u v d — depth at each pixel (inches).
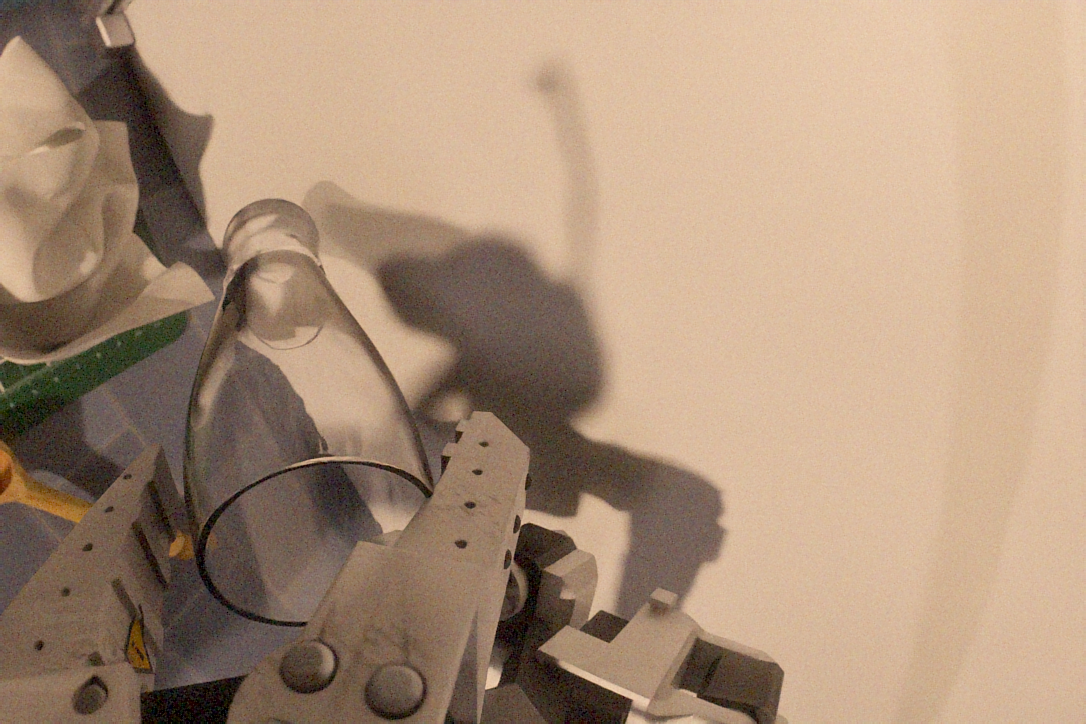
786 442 9.14
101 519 2.92
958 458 8.01
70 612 2.22
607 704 5.30
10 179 5.40
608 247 8.33
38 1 16.28
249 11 7.94
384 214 9.45
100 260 7.78
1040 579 8.65
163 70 9.28
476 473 3.97
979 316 6.69
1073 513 7.62
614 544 12.40
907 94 5.61
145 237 9.93
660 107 6.87
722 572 11.69
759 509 10.24
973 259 6.33
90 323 8.55
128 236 8.73
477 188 8.53
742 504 10.32
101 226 7.76
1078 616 8.76
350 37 7.70
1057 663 9.72
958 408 7.56
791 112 6.30
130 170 9.18
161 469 3.72
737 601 12.13
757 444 9.39
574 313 9.23
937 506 8.68
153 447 3.74
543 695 5.20
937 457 8.16
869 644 11.50
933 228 6.35
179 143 10.27
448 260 9.53
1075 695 10.12
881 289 7.10
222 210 10.91
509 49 7.08
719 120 6.70
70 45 8.22
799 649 12.49
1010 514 8.17
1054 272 5.91
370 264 10.23
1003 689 10.88
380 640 2.12
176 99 9.60
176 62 9.06
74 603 2.28
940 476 8.33
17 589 6.98
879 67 5.58
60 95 6.54
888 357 7.60
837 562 10.32
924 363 7.41
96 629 2.18
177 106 9.70
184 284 8.72
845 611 11.10
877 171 6.27
